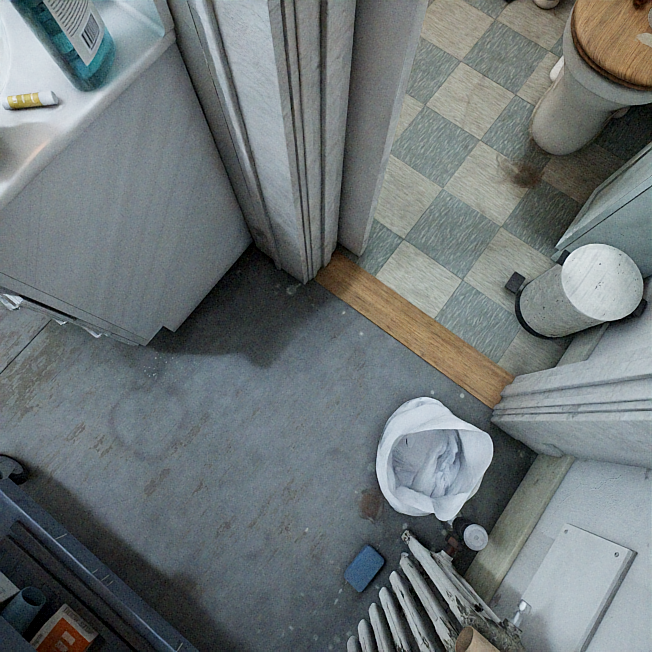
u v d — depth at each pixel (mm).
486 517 1206
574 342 1294
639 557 739
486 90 1522
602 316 1049
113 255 849
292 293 1348
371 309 1334
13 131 583
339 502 1211
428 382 1289
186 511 1203
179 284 1152
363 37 634
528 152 1467
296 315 1332
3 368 1289
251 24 487
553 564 892
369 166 901
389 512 1206
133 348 1305
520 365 1303
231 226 1195
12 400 1268
